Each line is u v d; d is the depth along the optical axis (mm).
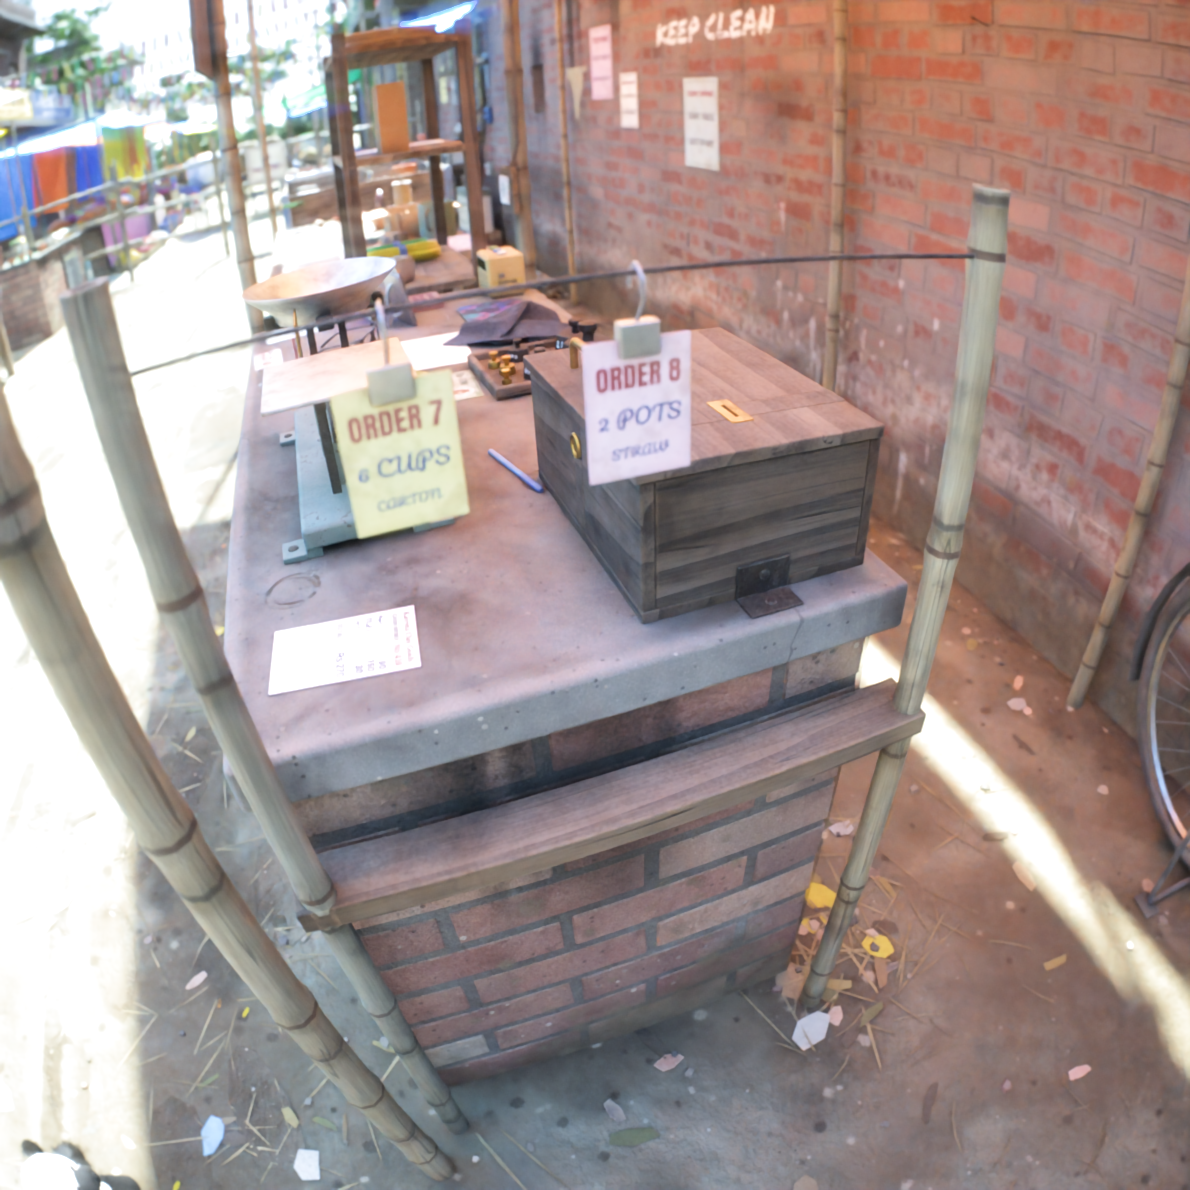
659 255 3610
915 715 838
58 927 1349
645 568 740
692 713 828
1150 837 1443
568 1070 1181
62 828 1576
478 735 709
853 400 2532
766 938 1207
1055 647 1910
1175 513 1441
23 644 2180
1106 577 1688
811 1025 1220
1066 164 1412
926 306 2054
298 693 712
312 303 971
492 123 5711
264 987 596
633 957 1085
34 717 1895
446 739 698
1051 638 1919
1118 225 1348
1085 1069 1053
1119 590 1585
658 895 1005
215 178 7707
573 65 3872
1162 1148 886
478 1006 1023
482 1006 1026
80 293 343
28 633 368
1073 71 1270
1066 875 1405
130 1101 1057
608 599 812
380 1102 789
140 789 447
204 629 486
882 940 1345
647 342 502
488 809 763
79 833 1568
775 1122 1080
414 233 3064
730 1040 1213
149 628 2226
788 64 2215
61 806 1633
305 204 3993
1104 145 1291
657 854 954
